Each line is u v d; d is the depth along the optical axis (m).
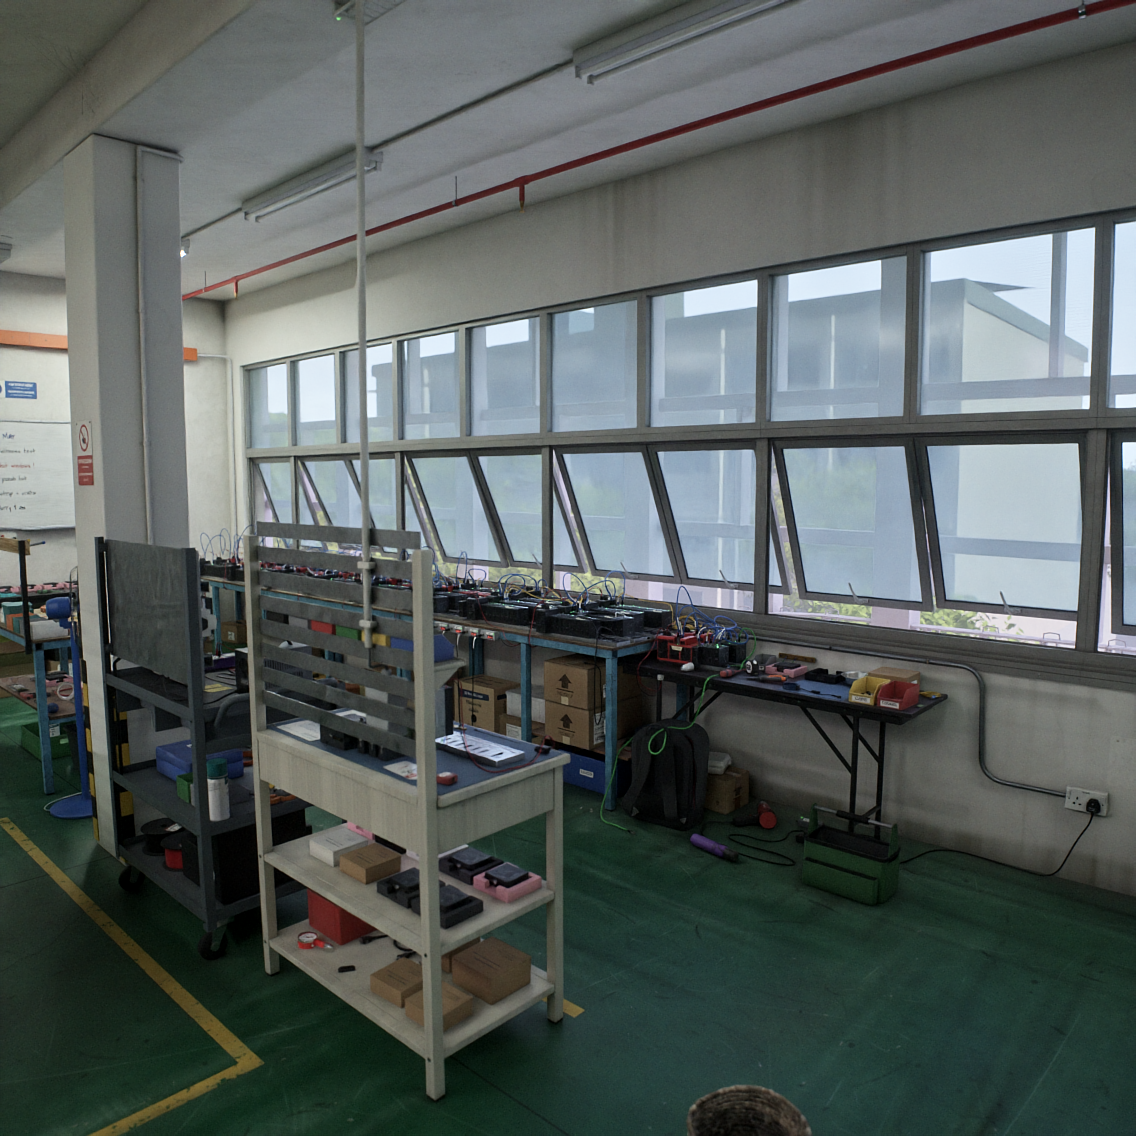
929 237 3.538
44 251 5.836
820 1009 2.547
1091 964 2.741
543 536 5.252
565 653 5.134
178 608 2.759
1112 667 3.230
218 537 7.792
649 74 3.365
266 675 2.608
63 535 6.812
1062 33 2.945
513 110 3.709
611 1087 2.216
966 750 3.599
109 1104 2.107
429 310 5.741
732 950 2.889
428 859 2.085
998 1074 2.229
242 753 3.247
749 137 3.998
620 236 4.624
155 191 3.357
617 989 2.665
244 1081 2.216
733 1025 2.477
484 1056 2.340
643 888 3.346
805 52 3.163
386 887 2.393
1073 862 3.338
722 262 4.216
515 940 2.959
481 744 2.444
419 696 2.052
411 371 8.212
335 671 2.342
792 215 3.946
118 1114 2.073
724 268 4.211
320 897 2.727
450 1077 2.252
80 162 3.255
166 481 3.484
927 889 3.304
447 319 5.625
